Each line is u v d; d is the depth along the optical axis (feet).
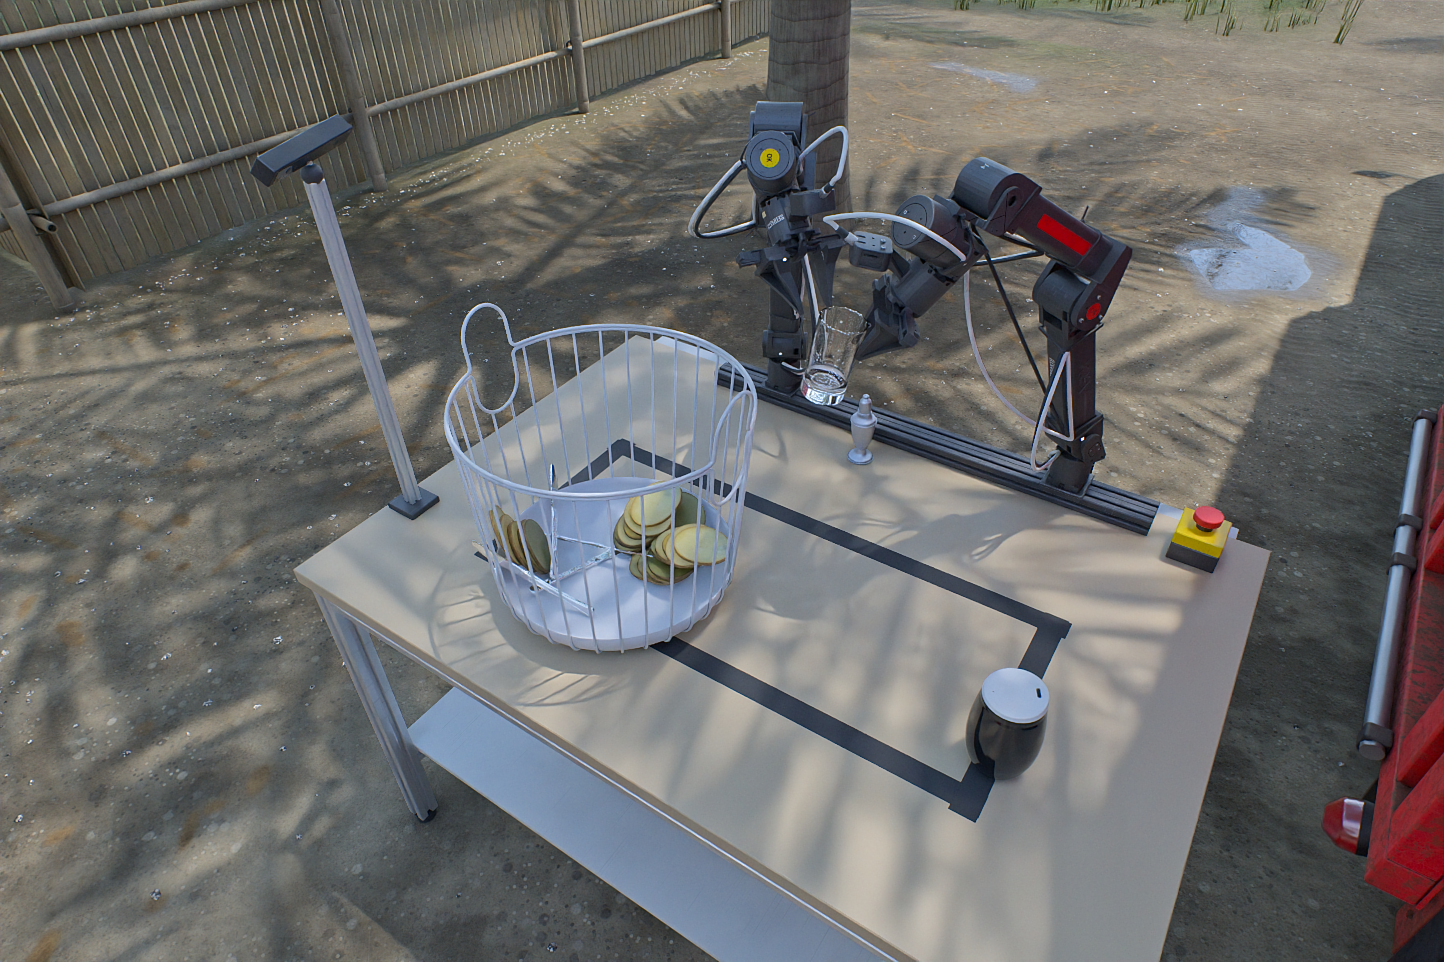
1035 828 3.345
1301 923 5.339
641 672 3.951
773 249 3.722
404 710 6.655
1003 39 22.379
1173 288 11.746
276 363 10.610
